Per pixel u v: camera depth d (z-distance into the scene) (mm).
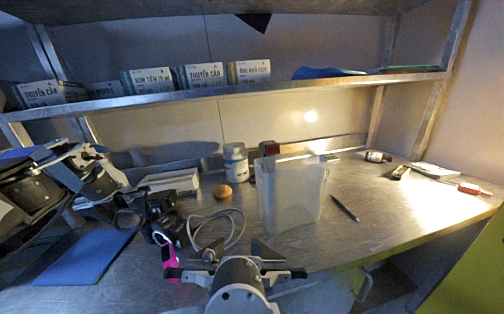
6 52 503
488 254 291
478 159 533
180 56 631
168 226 350
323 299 417
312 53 728
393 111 815
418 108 700
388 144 872
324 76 504
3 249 540
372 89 866
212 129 777
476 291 312
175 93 380
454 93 570
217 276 139
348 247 330
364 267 390
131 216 510
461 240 536
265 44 676
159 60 622
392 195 475
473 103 523
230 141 820
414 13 641
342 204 451
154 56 613
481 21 462
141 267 331
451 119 592
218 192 556
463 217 358
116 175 564
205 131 774
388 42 690
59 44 533
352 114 904
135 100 368
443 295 377
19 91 330
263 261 184
